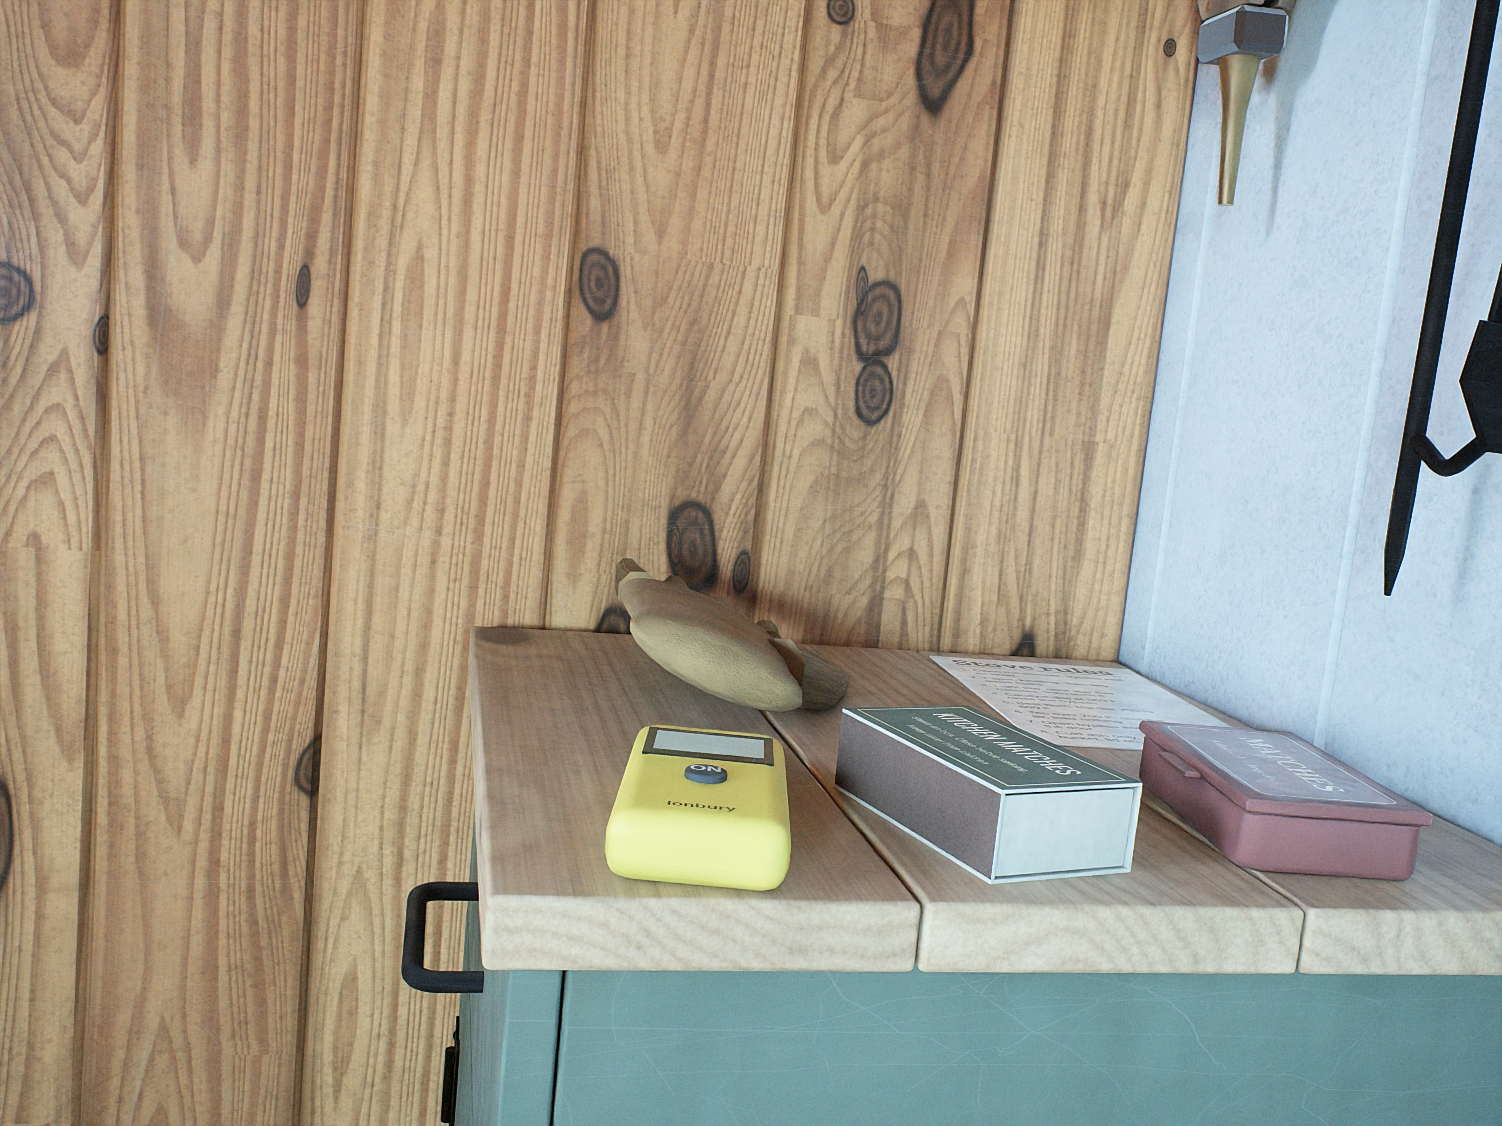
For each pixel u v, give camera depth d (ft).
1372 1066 1.826
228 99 2.812
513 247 2.964
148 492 2.892
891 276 3.136
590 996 1.597
